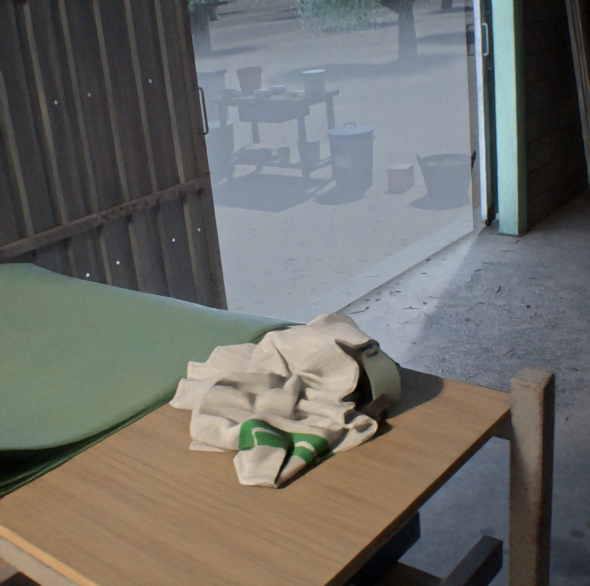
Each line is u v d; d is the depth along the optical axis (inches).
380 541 30.57
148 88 137.56
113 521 32.70
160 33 138.40
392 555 47.00
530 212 230.87
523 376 37.11
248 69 319.38
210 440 36.30
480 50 218.10
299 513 32.06
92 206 133.80
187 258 151.75
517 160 219.69
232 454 36.55
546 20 222.28
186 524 32.09
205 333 48.22
